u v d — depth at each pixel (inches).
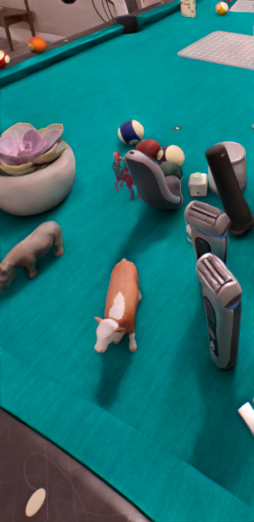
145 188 28.52
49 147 31.77
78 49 59.76
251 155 37.85
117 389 20.58
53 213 31.49
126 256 27.86
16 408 18.54
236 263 27.29
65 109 45.73
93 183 34.56
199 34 67.68
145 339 22.83
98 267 27.09
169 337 22.92
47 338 22.89
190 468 16.63
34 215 31.31
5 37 156.92
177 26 71.42
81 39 60.90
